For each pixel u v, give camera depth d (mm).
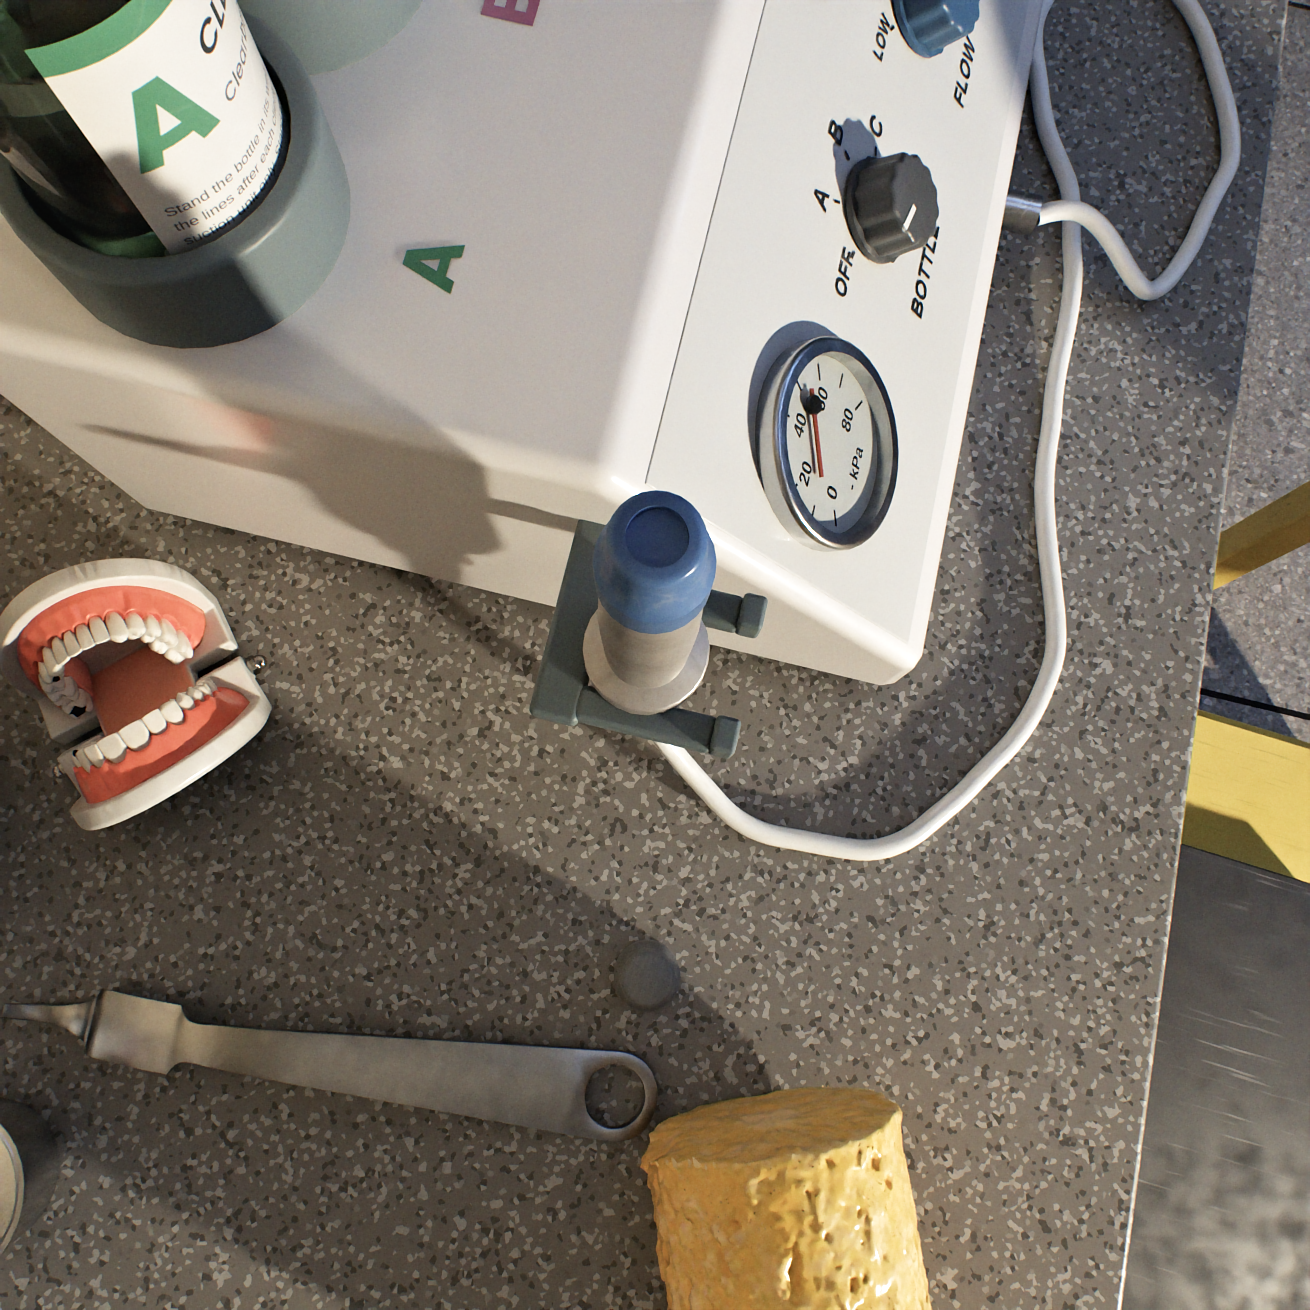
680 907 423
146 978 412
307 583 446
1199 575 457
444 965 416
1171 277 476
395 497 337
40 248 259
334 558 448
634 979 391
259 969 414
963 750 439
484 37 311
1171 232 491
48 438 456
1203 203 487
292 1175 399
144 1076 405
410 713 436
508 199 301
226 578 445
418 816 427
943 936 424
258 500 379
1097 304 482
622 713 302
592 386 290
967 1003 419
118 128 222
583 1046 411
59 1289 389
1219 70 501
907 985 419
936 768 437
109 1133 400
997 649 448
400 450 294
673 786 433
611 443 287
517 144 304
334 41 299
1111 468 466
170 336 282
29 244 260
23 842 421
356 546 409
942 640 448
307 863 422
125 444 351
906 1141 408
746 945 421
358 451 303
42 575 443
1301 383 1444
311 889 420
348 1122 403
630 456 291
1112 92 505
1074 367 476
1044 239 488
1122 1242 402
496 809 429
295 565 447
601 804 430
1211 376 477
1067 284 472
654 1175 353
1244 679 1357
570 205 301
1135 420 471
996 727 441
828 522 348
